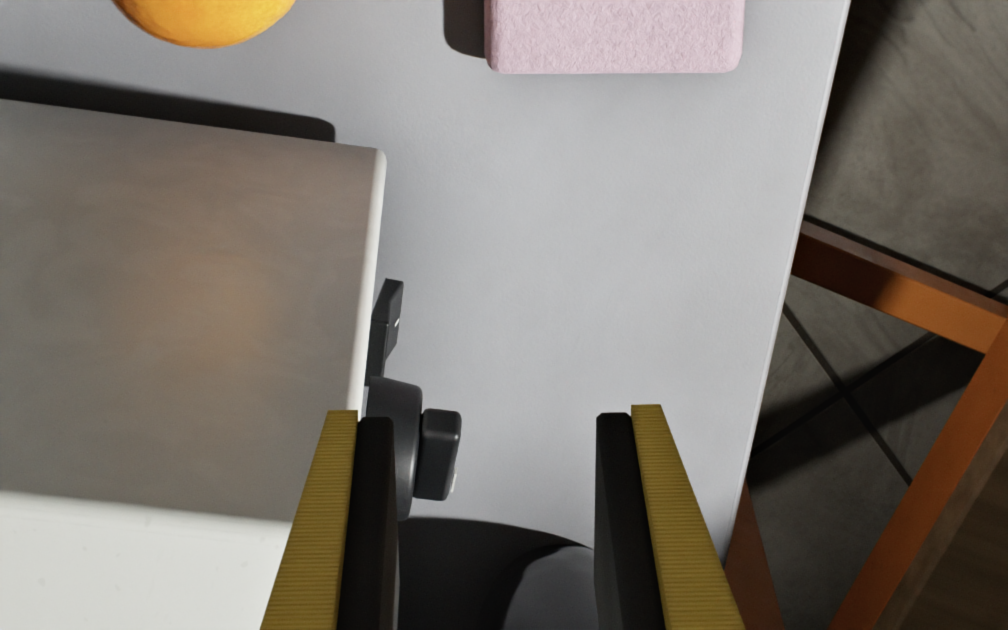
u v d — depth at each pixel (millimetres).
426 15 546
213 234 475
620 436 97
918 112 1482
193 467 374
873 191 1512
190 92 554
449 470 483
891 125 1487
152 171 505
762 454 1620
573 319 592
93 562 361
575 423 609
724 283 588
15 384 393
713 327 595
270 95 555
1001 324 1413
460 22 547
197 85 553
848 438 1615
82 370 402
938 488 672
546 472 617
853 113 1481
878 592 691
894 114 1482
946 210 1521
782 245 583
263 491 370
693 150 567
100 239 462
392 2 544
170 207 486
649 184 572
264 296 448
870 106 1479
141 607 366
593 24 532
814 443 1617
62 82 551
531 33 533
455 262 582
